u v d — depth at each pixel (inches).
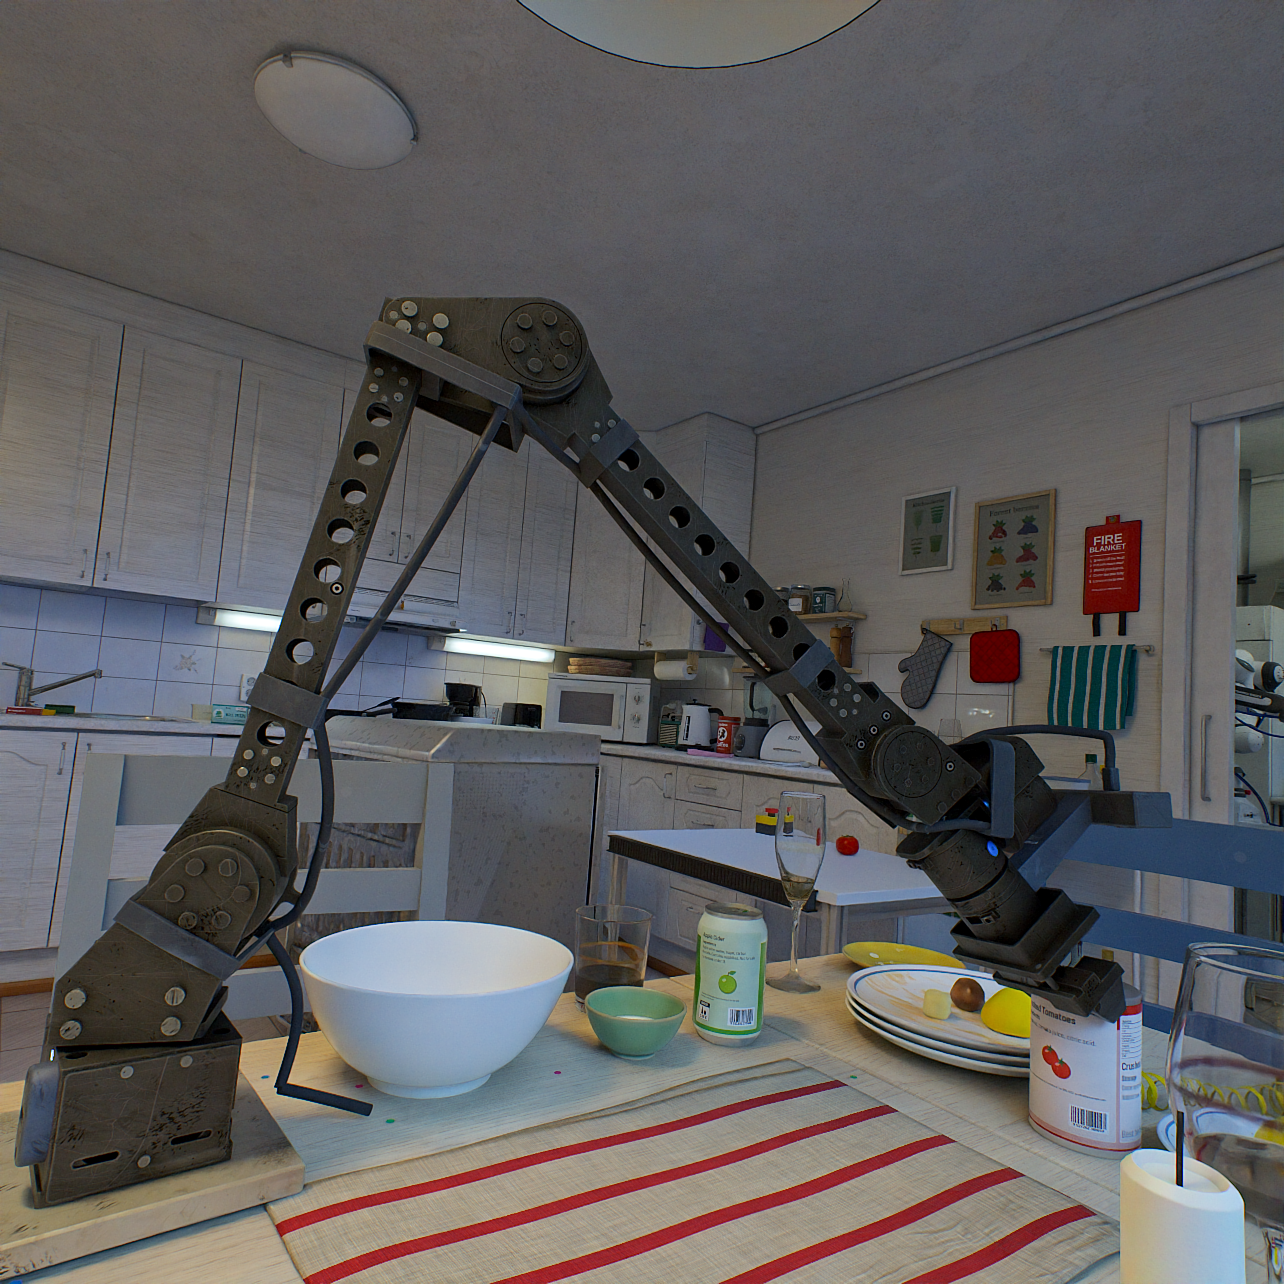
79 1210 17.67
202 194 103.30
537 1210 19.70
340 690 157.77
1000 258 103.96
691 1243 18.90
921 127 83.02
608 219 101.38
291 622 21.35
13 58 84.10
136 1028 19.14
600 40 26.05
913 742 24.91
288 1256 17.79
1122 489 110.27
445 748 88.57
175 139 93.62
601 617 170.49
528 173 94.06
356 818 42.86
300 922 104.73
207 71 83.15
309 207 103.97
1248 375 100.53
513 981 29.80
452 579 157.38
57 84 87.01
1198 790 101.13
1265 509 175.77
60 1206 17.77
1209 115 79.68
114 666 137.43
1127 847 47.43
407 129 85.96
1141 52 73.13
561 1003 33.89
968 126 82.54
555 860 97.82
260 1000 39.57
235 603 135.92
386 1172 20.76
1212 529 103.00
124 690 138.13
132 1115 18.58
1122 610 108.24
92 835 36.38
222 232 111.28
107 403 126.84
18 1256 16.64
